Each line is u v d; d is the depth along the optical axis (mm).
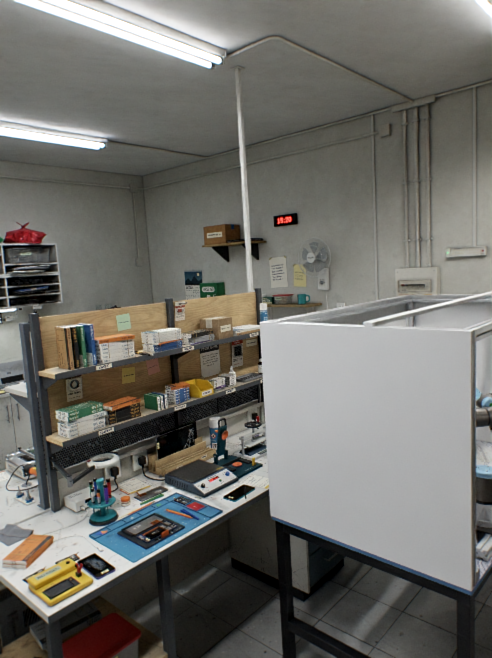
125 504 2178
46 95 3261
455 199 3777
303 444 1999
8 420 4640
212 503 2165
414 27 2605
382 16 2465
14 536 1981
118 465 2406
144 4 2223
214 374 2884
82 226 5610
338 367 1838
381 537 1813
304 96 3585
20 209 5094
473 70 3272
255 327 2893
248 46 2688
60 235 5422
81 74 2955
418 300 2992
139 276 6209
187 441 2667
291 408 2015
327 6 2337
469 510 1581
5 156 4802
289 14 2390
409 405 1669
